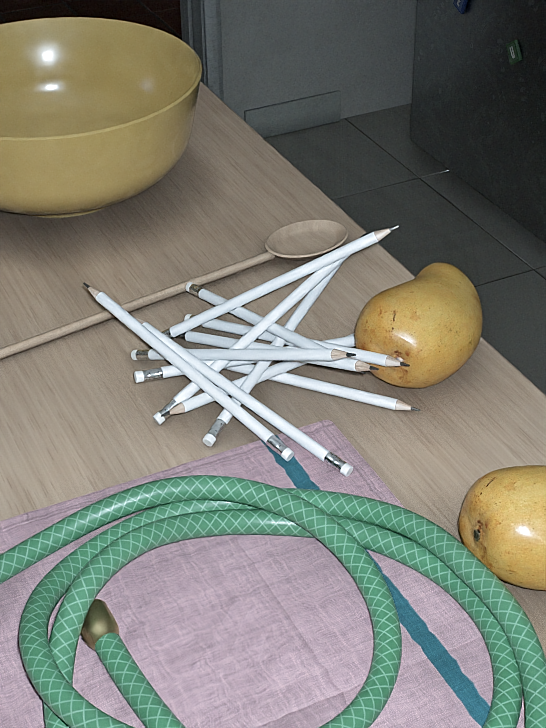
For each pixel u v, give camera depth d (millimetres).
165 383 869
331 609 700
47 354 898
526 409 841
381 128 3238
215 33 2987
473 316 851
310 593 710
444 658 671
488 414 837
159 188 1091
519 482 689
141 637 686
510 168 2729
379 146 3162
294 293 857
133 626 692
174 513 745
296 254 993
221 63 3040
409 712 643
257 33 3052
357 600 705
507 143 2715
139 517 740
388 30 3209
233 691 655
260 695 653
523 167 2685
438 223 2851
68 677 640
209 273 965
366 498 742
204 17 2962
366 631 687
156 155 1002
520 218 2746
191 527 722
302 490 754
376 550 728
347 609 700
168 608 702
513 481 691
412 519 719
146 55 1123
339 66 3201
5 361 892
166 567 727
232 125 1187
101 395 859
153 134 984
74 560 707
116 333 917
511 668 647
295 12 3067
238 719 641
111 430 829
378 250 1005
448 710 644
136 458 806
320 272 862
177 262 994
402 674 663
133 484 785
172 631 689
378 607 681
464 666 666
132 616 698
